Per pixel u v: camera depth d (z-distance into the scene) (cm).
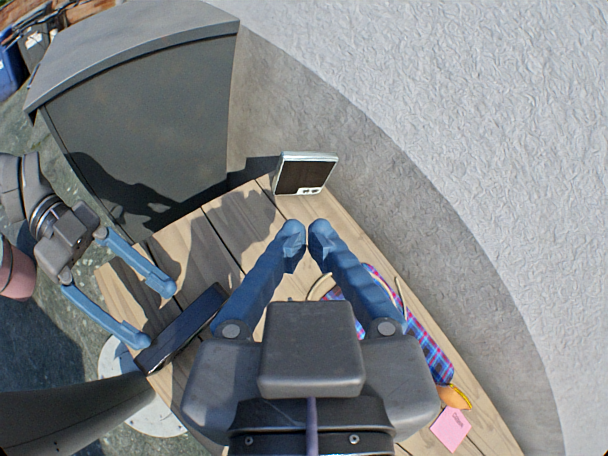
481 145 23.1
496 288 29.0
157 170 46.2
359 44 28.1
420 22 19.9
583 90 8.9
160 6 29.6
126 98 27.6
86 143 27.1
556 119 13.5
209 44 30.4
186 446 64.4
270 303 8.5
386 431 5.7
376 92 31.0
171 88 32.9
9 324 47.4
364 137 37.2
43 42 96.6
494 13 12.5
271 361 6.2
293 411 5.5
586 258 14.6
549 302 20.9
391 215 41.0
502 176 22.5
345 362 6.1
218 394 6.7
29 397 10.5
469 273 32.5
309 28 32.1
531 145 17.6
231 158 84.7
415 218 37.1
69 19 127.7
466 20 15.6
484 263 29.5
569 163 14.1
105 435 50.1
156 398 63.5
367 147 37.8
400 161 34.2
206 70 34.8
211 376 7.4
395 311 12.0
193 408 6.0
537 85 13.6
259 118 57.7
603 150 9.4
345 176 45.3
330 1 26.2
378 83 29.9
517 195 21.7
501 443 26.6
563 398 17.1
